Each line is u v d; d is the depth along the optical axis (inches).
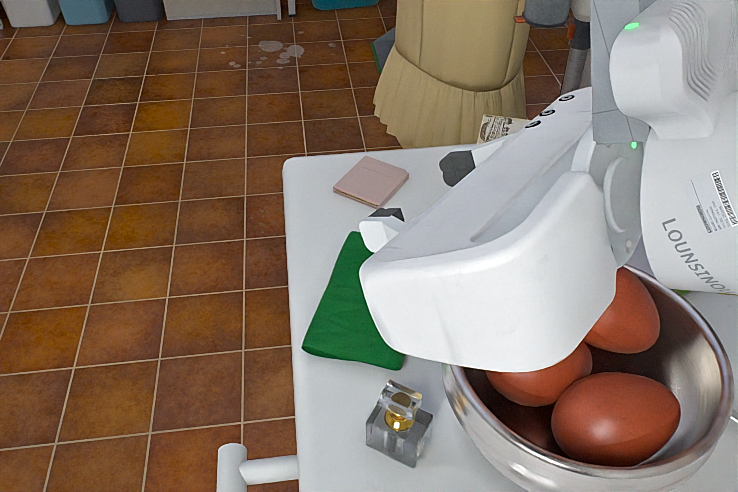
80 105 94.30
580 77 49.44
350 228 25.23
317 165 28.18
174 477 53.05
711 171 8.37
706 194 8.40
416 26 58.70
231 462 18.94
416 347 9.60
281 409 57.67
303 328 21.67
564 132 12.07
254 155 85.36
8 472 53.39
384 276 9.23
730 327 21.66
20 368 60.88
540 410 17.71
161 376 60.19
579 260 9.00
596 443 15.16
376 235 12.38
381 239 12.35
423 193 26.78
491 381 17.14
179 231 74.65
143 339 63.32
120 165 83.80
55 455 54.49
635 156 11.12
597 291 9.49
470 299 8.57
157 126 90.33
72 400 58.33
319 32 111.20
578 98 13.59
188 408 57.73
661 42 7.53
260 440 55.45
